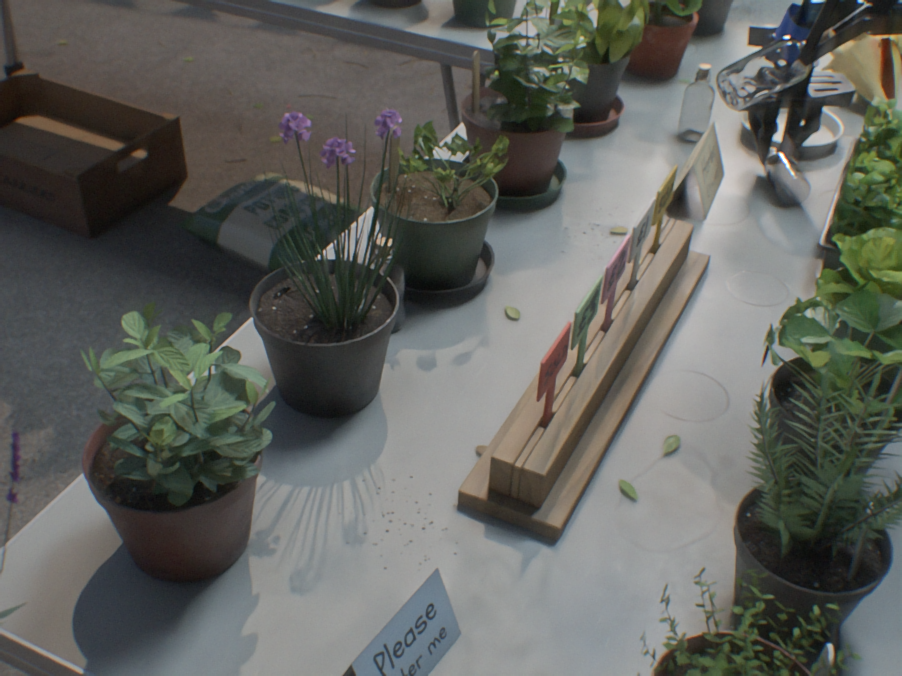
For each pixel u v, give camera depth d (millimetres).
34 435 1941
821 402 739
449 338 1082
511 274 1174
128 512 757
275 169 2724
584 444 943
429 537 875
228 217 2370
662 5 1596
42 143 2639
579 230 1249
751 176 1362
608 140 1427
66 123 2725
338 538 871
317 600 822
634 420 994
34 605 810
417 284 1125
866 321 878
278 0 1779
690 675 676
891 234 1024
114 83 3084
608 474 938
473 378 1034
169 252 2416
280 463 936
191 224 2407
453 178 1038
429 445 959
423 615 763
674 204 1302
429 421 984
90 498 897
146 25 3420
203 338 781
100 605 812
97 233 2462
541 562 858
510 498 889
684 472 943
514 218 1265
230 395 766
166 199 2594
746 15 1792
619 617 818
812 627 653
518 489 879
